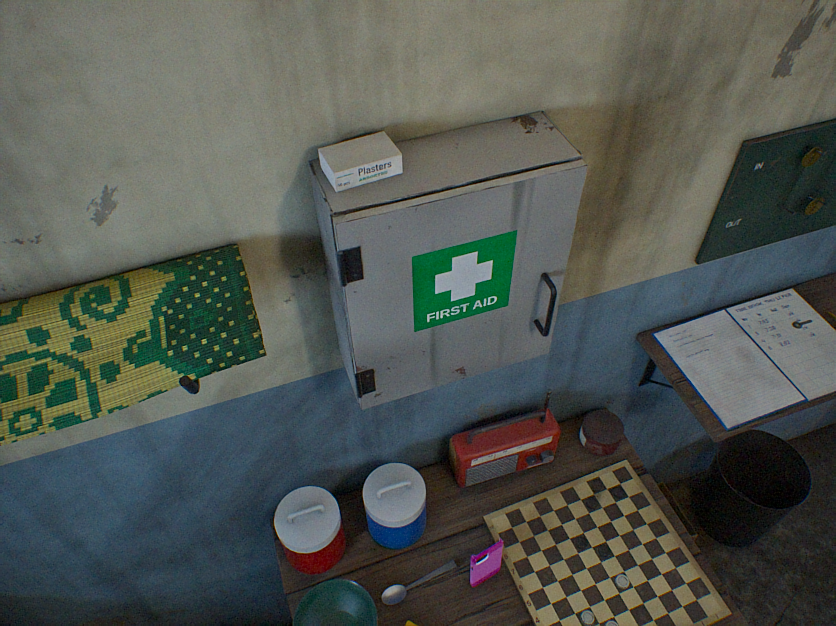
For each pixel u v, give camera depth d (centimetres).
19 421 82.5
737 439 217.2
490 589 141.9
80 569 143.2
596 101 100.8
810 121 121.7
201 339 85.7
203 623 184.4
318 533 135.2
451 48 86.0
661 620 136.1
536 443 151.9
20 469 114.2
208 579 167.0
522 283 102.9
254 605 187.8
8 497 118.4
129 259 91.7
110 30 70.6
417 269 92.3
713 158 119.5
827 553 220.6
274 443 135.0
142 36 72.1
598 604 138.4
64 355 86.4
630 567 143.5
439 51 85.7
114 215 86.2
